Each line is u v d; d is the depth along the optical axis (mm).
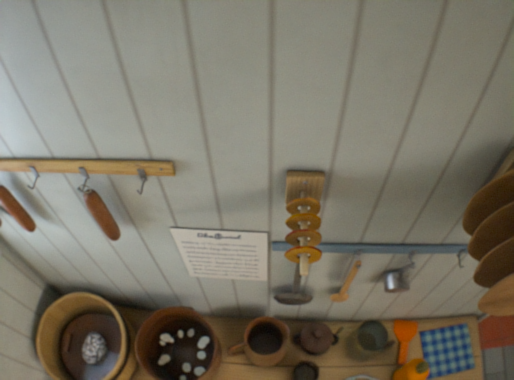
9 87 497
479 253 596
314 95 503
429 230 777
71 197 746
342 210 728
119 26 421
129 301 1296
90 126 569
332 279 1007
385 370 1208
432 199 683
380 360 1229
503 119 502
